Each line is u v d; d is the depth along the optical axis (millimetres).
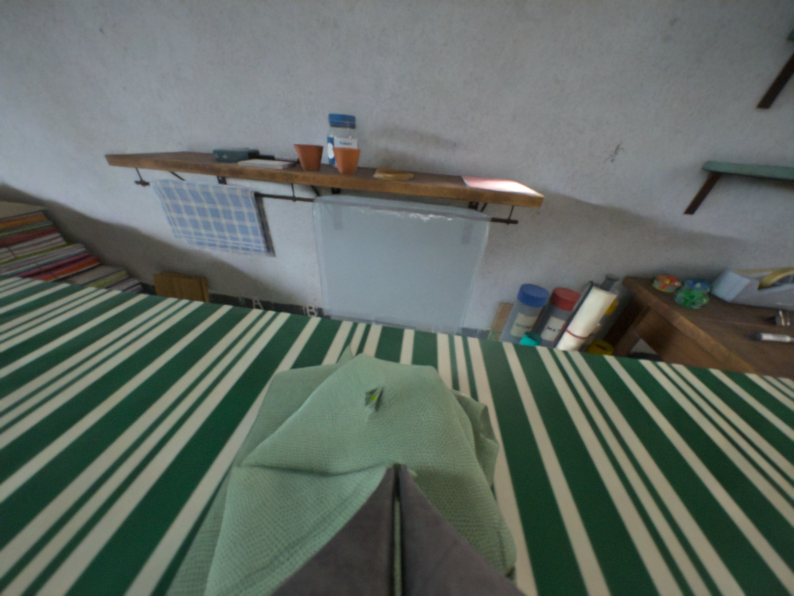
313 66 619
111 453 157
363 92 634
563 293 761
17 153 857
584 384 232
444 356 250
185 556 122
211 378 210
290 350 243
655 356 950
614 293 587
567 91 579
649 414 210
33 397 184
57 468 148
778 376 448
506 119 624
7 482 141
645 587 124
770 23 482
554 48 544
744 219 667
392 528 84
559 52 546
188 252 989
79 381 198
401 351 252
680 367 260
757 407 223
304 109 672
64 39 657
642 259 762
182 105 706
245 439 169
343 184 542
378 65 601
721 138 585
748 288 649
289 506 121
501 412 202
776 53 501
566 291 773
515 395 217
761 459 183
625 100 574
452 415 147
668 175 639
